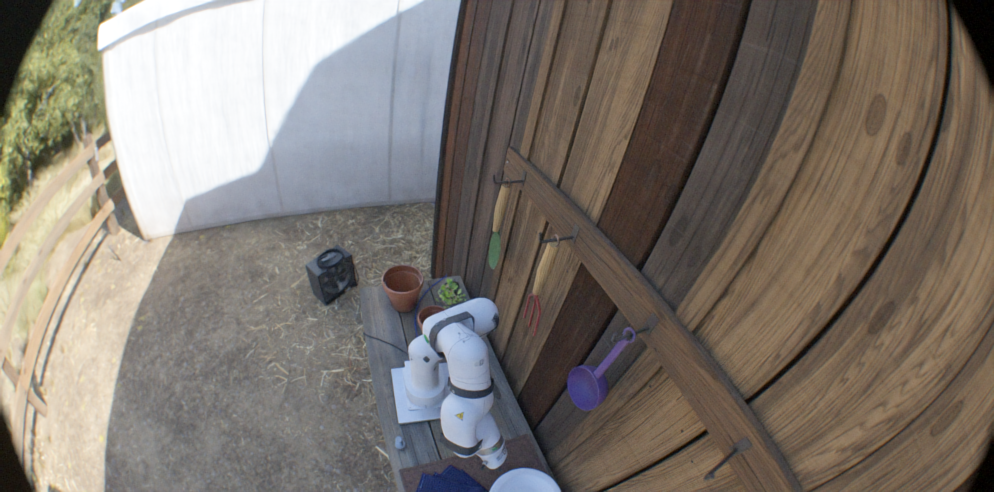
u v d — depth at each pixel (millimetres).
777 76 245
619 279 549
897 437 112
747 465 304
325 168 2592
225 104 1776
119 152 1321
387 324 1156
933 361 88
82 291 1192
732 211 354
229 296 1868
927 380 91
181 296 1708
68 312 950
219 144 1953
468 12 1074
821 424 224
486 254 1190
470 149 1222
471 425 574
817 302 250
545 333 862
